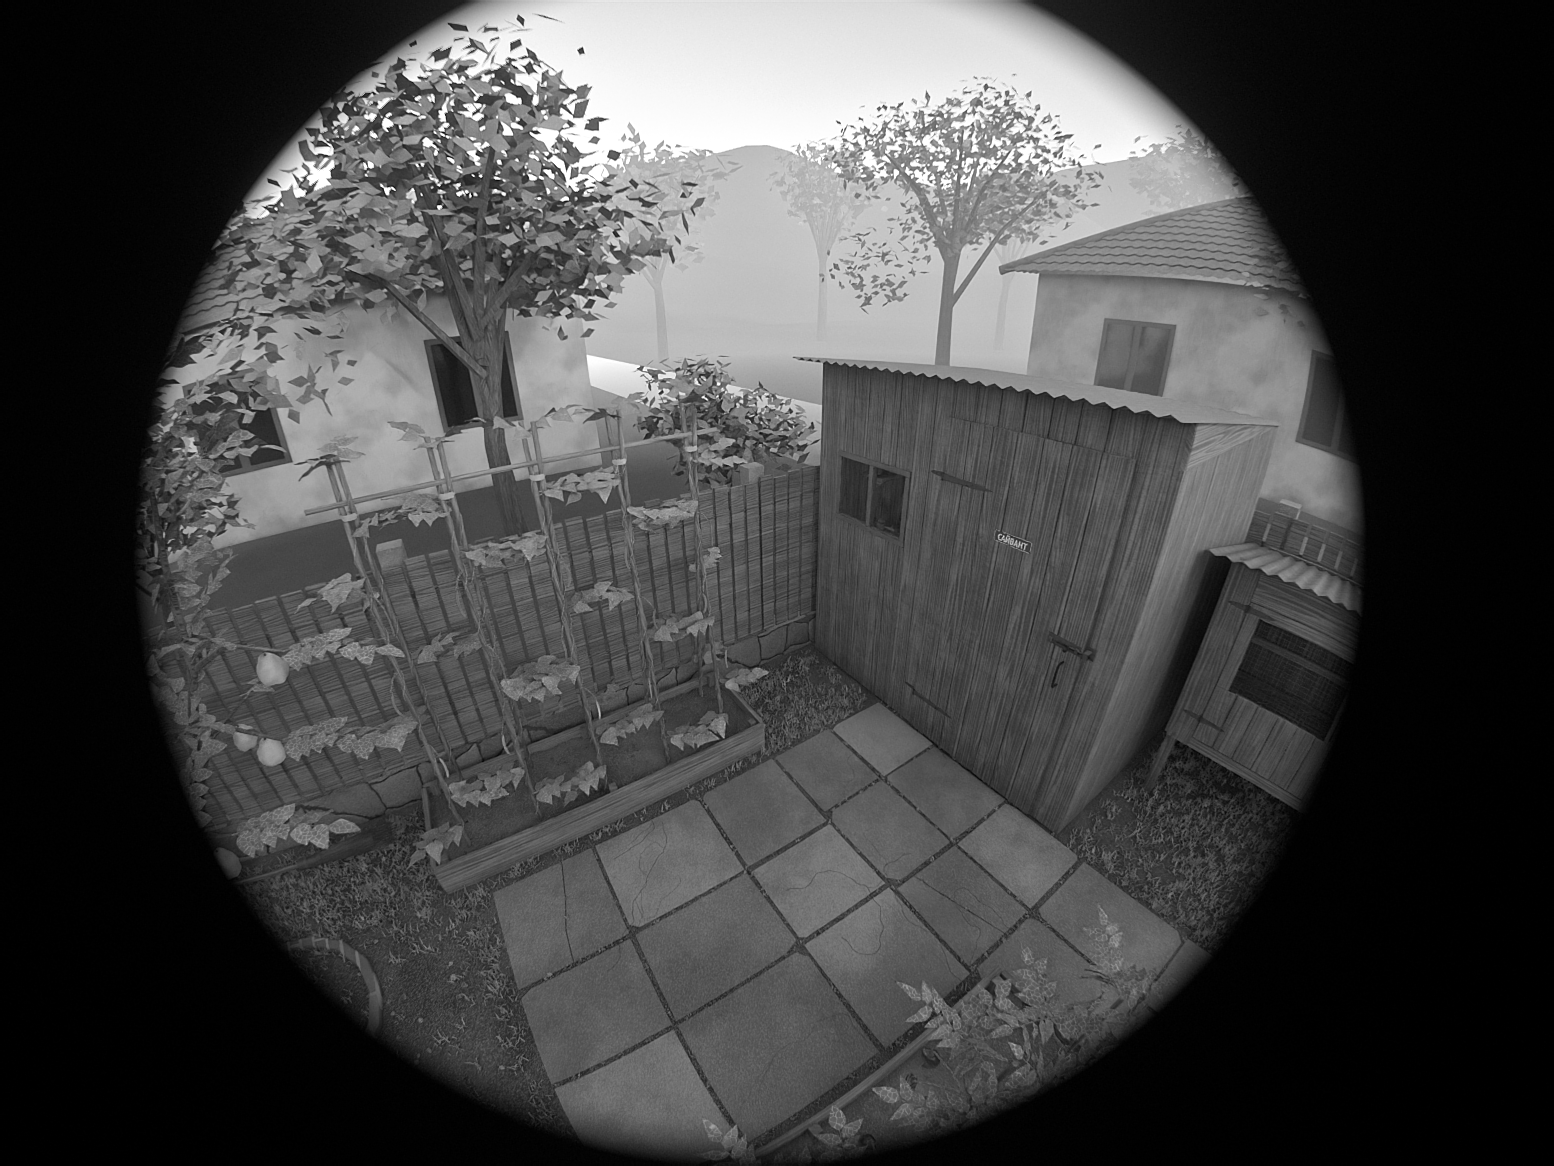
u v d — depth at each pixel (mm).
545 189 4404
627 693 3482
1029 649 2504
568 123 4096
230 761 2272
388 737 1470
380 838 2591
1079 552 2179
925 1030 1871
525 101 4182
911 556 3064
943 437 2659
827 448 3458
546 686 2423
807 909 2380
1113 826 2645
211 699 2148
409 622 2584
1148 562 1953
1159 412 1676
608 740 2717
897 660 3401
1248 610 2172
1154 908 2192
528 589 2872
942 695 3096
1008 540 2460
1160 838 2536
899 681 3436
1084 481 2078
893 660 3435
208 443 1299
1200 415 1909
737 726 3301
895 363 3402
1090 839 2580
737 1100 1673
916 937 2227
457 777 2896
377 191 3173
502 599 2812
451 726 2896
